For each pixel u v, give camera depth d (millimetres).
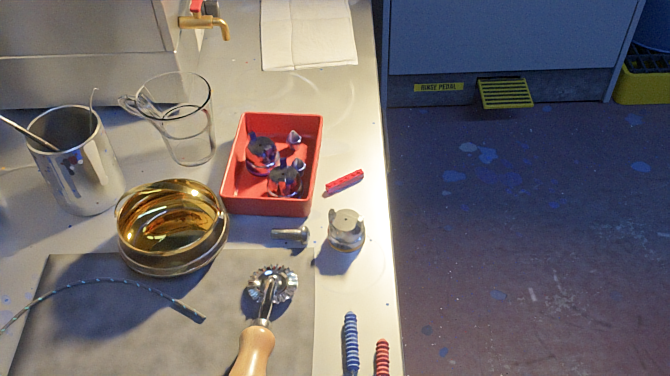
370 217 715
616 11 1898
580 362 1561
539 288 1702
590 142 2065
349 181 744
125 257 649
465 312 1657
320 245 690
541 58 2018
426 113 2172
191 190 634
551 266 1748
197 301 644
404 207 1896
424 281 1721
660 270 1734
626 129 2102
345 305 640
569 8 1887
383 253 682
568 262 1756
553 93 2144
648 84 2114
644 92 2139
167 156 785
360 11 988
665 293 1686
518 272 1736
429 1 1855
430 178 1972
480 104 2198
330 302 643
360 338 615
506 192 1928
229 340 614
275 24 961
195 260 642
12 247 696
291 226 708
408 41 1955
